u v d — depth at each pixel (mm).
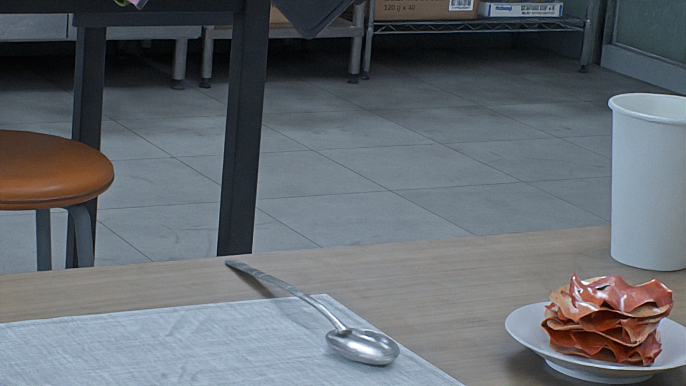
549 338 1142
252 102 2700
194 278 1223
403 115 5285
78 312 1137
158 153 4612
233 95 2705
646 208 1317
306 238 3997
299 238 3992
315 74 5754
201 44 5938
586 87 5925
